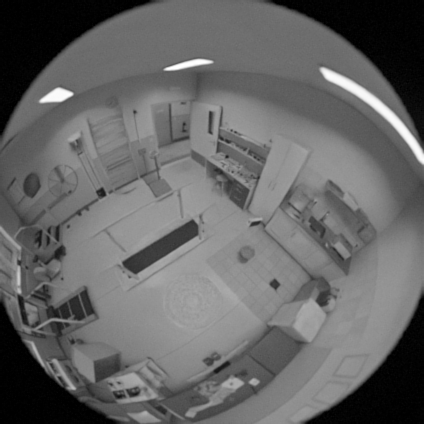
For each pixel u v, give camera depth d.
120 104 1.937
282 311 1.736
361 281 1.008
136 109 2.299
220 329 1.768
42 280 1.268
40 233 1.750
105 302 1.745
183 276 2.284
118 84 1.510
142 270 2.226
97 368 0.531
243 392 0.662
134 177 3.655
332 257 1.682
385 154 0.610
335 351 0.516
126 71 1.019
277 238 2.705
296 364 0.805
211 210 3.246
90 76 0.530
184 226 2.879
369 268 0.981
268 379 0.769
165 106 4.166
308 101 1.255
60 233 2.239
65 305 1.295
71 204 2.517
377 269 0.785
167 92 2.414
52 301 1.249
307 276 2.358
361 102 0.376
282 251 2.714
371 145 0.784
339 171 1.494
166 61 1.005
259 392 0.635
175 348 1.495
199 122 3.314
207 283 2.244
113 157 2.776
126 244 2.528
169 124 4.923
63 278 1.719
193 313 1.903
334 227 1.968
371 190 1.083
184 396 0.603
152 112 2.622
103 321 1.507
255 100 1.954
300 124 1.633
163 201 3.309
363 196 1.257
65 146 1.580
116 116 2.094
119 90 1.647
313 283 1.819
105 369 0.653
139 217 2.964
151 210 3.113
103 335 1.330
